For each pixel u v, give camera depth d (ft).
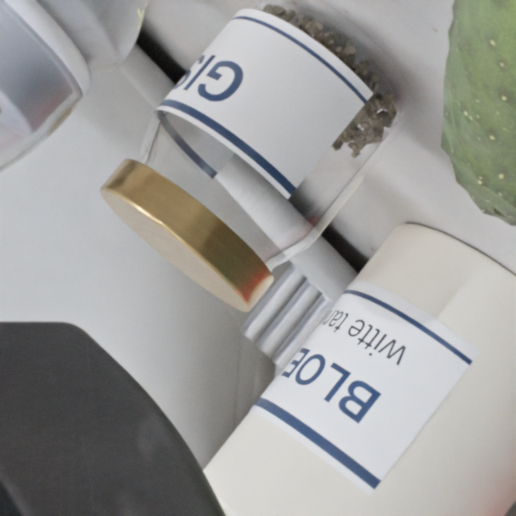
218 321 1.921
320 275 1.992
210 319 1.914
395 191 1.653
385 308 1.629
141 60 1.777
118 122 1.771
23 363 0.480
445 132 0.880
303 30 1.282
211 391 1.943
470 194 0.902
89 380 0.472
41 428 0.439
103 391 0.465
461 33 0.729
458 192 1.485
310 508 1.545
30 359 0.483
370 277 1.691
